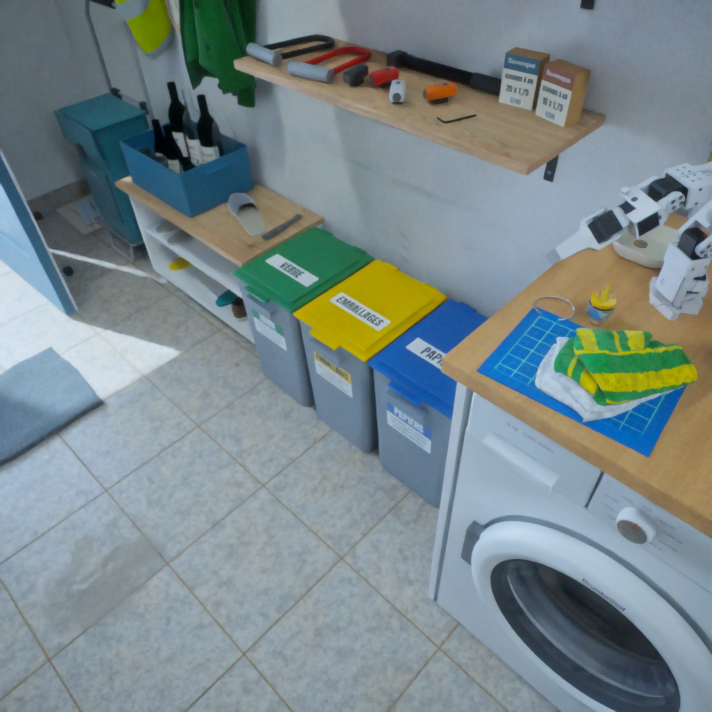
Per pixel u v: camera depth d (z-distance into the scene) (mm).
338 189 1832
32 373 2078
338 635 1427
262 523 1649
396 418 1525
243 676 1367
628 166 1153
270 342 1842
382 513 1662
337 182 1817
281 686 1350
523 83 1131
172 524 1654
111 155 2215
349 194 1807
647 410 754
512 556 984
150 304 2362
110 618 1470
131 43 2063
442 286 1729
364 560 1563
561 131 1081
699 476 684
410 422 1483
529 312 897
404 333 1557
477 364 824
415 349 1478
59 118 2257
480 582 1115
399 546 1589
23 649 1422
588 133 1107
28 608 1493
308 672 1370
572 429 738
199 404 1973
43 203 2891
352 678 1358
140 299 2386
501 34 1192
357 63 1347
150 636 1437
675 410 756
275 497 1709
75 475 1780
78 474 1782
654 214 708
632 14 1008
